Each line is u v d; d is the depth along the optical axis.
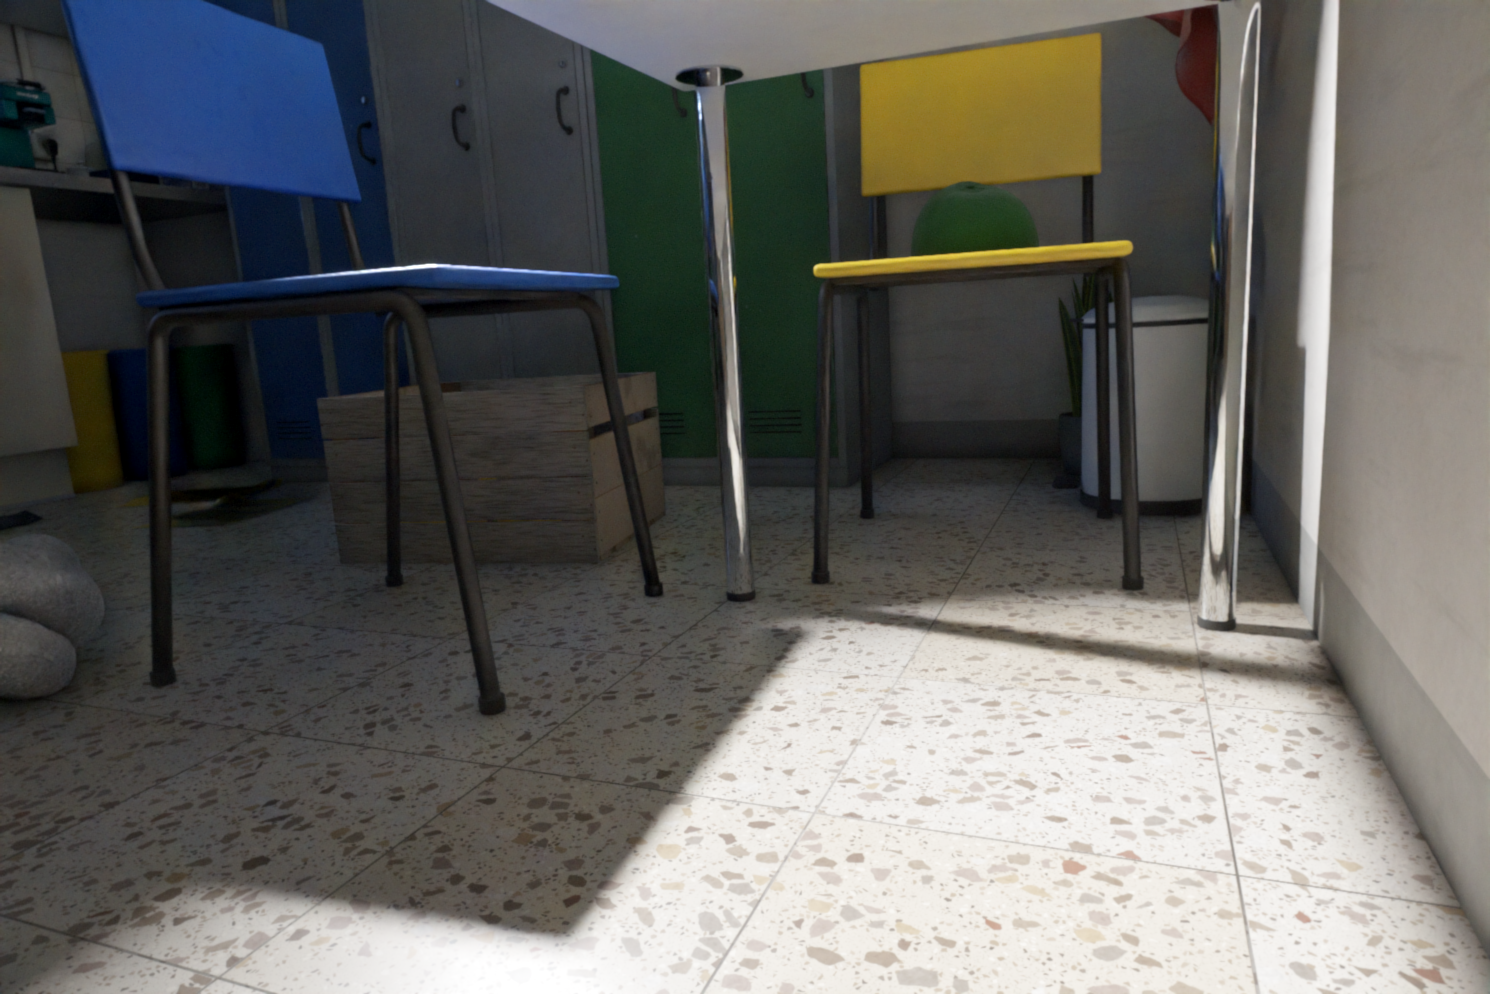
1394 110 0.789
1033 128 1.601
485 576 1.576
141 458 3.063
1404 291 0.750
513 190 2.357
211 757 0.933
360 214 2.548
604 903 0.656
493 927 0.637
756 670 1.077
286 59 1.304
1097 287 1.586
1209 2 1.058
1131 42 2.185
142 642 1.325
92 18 1.038
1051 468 2.280
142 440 3.052
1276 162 1.455
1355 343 0.912
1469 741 0.589
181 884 0.712
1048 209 2.321
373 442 1.668
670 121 2.168
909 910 0.628
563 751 0.899
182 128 1.128
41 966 0.625
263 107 1.252
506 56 2.292
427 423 0.962
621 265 2.286
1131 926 0.598
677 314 2.257
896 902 0.637
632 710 0.985
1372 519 0.835
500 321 2.447
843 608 1.286
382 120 2.462
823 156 2.054
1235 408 1.062
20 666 1.058
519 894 0.673
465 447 1.631
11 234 2.583
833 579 1.431
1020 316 2.394
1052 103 1.590
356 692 1.084
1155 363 1.670
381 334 2.601
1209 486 1.090
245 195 2.685
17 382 2.603
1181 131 2.182
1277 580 1.293
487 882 0.690
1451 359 0.636
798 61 1.198
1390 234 0.794
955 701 0.958
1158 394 1.678
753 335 2.195
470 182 2.399
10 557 1.095
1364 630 0.856
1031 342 2.396
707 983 0.570
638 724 0.949
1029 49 1.596
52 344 2.686
